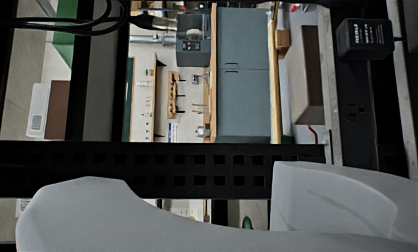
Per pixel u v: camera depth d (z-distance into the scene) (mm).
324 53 483
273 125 1127
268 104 3726
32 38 4042
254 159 511
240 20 3930
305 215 112
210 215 3353
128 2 874
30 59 3999
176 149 460
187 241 58
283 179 127
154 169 452
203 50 3997
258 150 465
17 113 3718
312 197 109
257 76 3791
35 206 79
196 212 4034
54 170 445
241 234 61
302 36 730
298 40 752
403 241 62
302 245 58
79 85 599
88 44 616
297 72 755
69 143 454
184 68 4428
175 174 452
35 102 696
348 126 430
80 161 497
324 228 105
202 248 56
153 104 4082
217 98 3711
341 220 98
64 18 462
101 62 699
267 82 3781
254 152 464
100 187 93
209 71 4225
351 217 94
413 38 348
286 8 1194
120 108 812
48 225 65
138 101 4300
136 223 64
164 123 4255
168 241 58
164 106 4303
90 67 623
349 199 94
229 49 3844
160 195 445
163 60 4437
